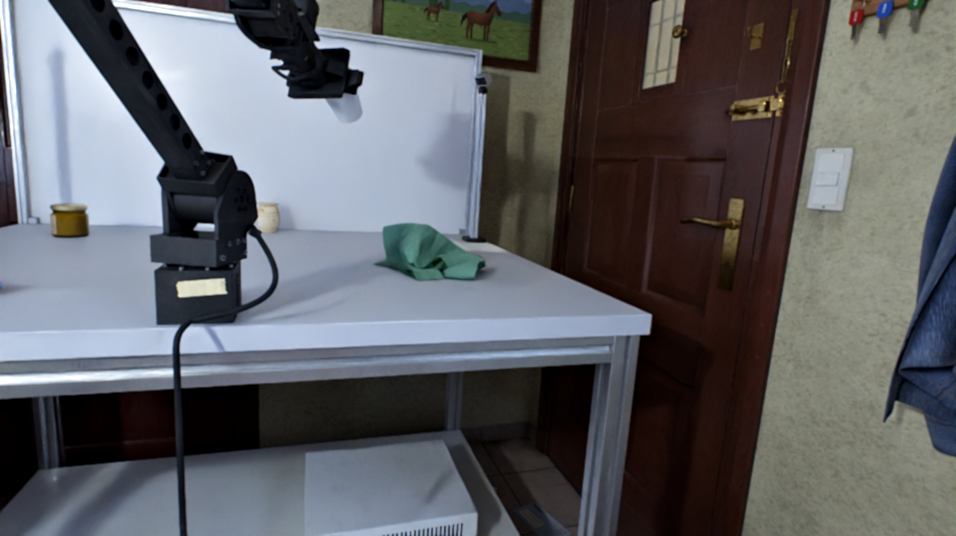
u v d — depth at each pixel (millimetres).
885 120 888
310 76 900
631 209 1604
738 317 1192
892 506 875
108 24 466
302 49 852
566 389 1973
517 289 939
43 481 1390
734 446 1178
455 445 1705
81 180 1395
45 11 1307
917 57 842
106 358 605
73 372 607
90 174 1399
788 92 1052
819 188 993
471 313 758
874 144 905
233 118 1478
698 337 1314
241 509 1327
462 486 1305
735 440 1176
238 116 1481
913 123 847
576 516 1752
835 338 970
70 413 1733
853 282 939
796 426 1046
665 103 1438
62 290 744
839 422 962
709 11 1283
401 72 1593
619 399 854
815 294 1008
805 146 1026
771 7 1111
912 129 849
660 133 1458
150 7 1359
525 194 2073
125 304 695
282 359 667
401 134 1627
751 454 1137
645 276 1529
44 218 1386
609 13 1706
